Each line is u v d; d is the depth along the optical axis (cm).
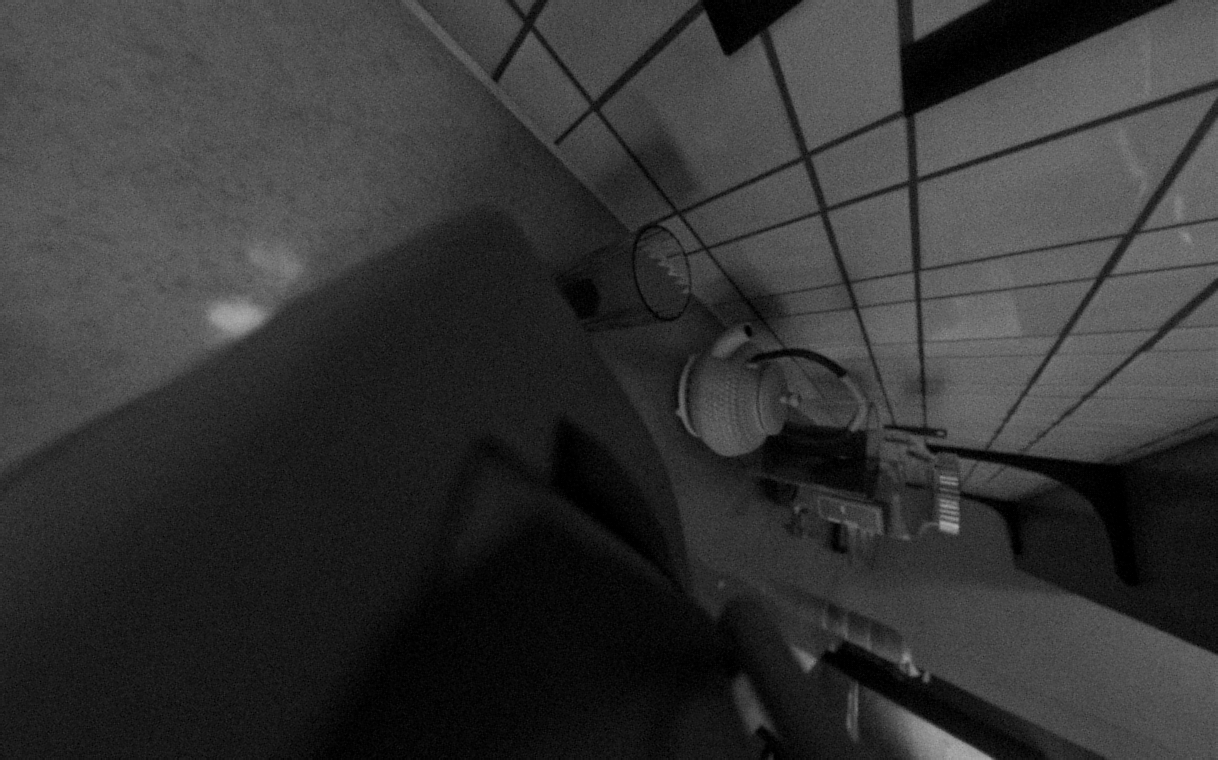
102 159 12.0
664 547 6.3
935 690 301.5
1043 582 141.1
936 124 18.6
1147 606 57.5
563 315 5.3
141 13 12.6
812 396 72.0
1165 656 118.4
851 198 24.3
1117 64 14.8
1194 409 40.0
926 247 26.9
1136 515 60.5
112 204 12.2
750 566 55.1
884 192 23.4
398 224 18.7
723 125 21.5
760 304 41.4
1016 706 134.9
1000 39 14.6
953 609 155.1
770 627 5.0
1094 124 17.1
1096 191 19.9
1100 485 67.4
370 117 17.8
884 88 17.6
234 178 14.3
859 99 18.4
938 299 32.5
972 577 154.7
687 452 40.9
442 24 19.9
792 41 16.7
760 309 42.5
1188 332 28.6
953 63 15.7
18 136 10.9
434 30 20.0
